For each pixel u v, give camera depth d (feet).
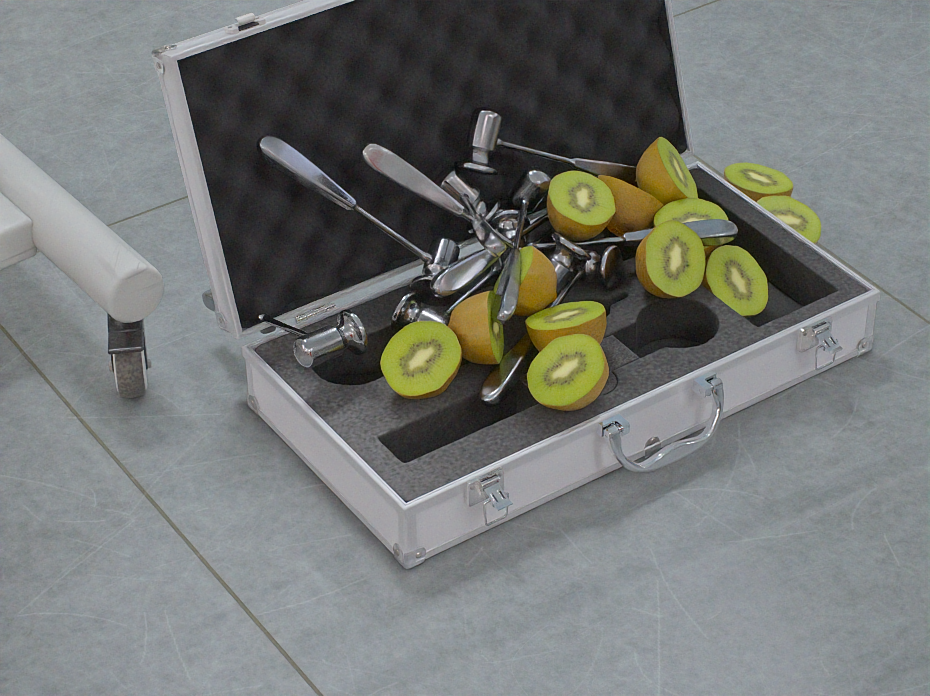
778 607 5.112
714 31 7.105
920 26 7.116
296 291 5.687
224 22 7.183
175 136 5.450
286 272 5.617
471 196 5.738
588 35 5.957
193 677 4.963
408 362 5.354
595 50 5.952
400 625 5.081
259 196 5.545
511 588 5.169
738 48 7.023
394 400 5.407
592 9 5.939
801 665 4.971
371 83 5.638
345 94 5.605
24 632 5.076
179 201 6.402
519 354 5.462
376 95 5.651
